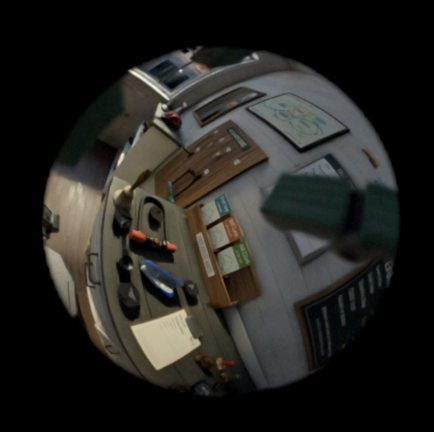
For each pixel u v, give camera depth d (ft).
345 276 1.130
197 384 0.542
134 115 3.694
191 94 3.857
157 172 3.574
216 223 2.156
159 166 3.764
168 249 1.464
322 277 1.332
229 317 1.683
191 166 2.866
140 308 0.858
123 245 1.045
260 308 1.596
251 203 2.070
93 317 1.506
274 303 1.534
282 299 1.502
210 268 1.831
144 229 1.377
